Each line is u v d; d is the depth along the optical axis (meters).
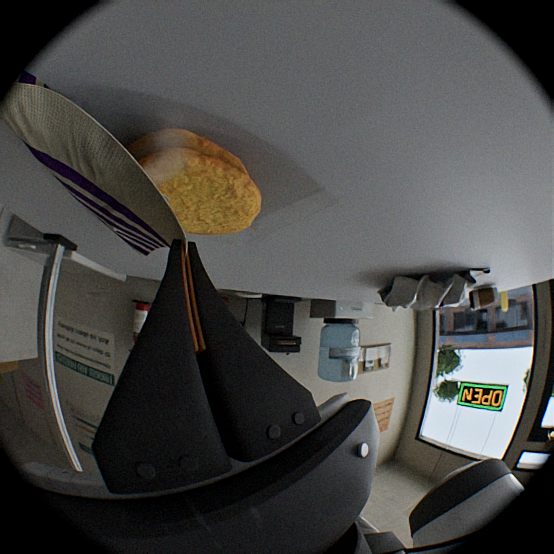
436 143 0.055
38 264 0.649
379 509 0.545
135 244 0.145
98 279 0.974
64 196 0.089
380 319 1.544
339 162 0.087
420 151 0.064
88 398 0.726
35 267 0.614
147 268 0.374
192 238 0.202
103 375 0.835
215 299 0.065
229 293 1.095
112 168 0.052
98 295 0.954
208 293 0.065
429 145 0.058
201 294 0.063
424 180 0.082
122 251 0.255
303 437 0.053
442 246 0.161
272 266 0.300
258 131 0.072
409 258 0.212
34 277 0.607
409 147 0.064
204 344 0.052
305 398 0.056
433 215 0.113
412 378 1.541
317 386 1.262
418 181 0.085
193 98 0.050
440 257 0.192
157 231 0.094
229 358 0.052
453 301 0.244
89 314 0.899
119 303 1.001
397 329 1.586
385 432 1.322
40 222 0.114
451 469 0.531
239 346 0.057
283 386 0.055
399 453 1.246
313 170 0.096
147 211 0.076
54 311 0.766
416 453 1.041
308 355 1.297
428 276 0.270
